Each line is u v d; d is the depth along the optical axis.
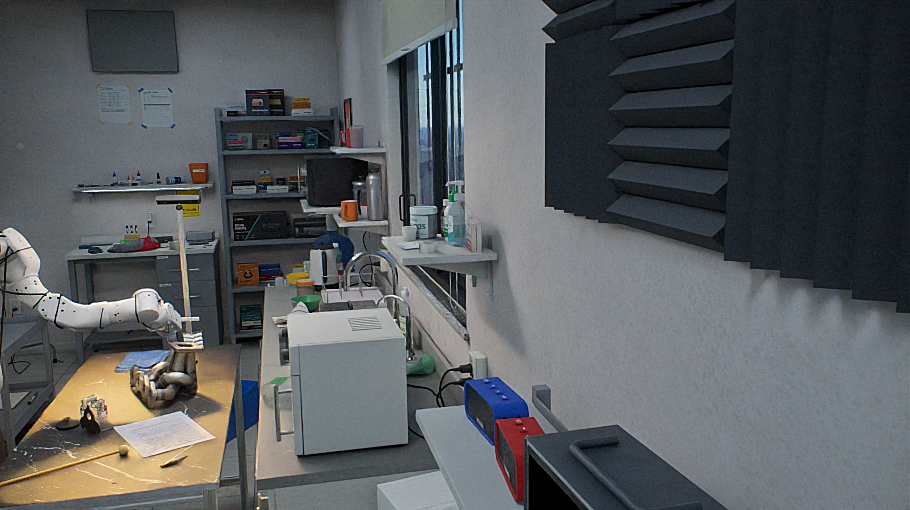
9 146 5.768
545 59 1.404
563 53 1.349
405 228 2.112
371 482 1.939
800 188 0.759
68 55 5.757
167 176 6.056
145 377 2.650
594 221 1.347
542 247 1.620
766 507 0.907
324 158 4.101
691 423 1.062
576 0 1.303
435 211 2.159
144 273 6.138
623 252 1.240
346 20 5.297
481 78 2.013
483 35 1.972
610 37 1.157
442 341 2.702
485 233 2.060
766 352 0.889
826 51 0.731
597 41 1.205
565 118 1.326
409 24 2.877
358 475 1.928
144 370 3.001
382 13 3.534
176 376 2.657
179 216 3.158
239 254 6.284
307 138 5.925
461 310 2.585
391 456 1.982
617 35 1.126
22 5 5.636
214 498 2.071
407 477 1.960
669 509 0.746
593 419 1.402
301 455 1.998
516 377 1.856
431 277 3.125
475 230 1.914
